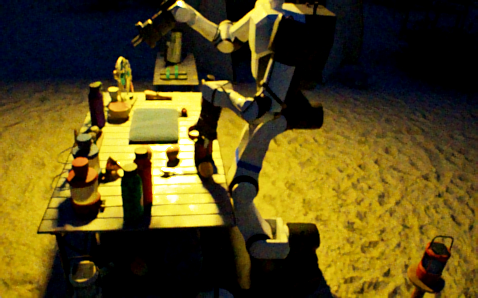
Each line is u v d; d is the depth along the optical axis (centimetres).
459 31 510.2
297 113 154.1
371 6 1095.6
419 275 143.7
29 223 228.7
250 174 168.6
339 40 505.9
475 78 520.6
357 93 462.7
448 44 493.5
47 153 297.7
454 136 380.0
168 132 183.6
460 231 251.6
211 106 151.5
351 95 455.2
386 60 603.0
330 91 461.0
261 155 163.7
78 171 126.7
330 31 135.3
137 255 174.8
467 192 293.2
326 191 281.8
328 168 309.5
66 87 414.0
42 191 256.5
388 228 250.1
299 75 141.5
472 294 204.6
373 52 638.9
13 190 254.6
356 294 201.5
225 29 175.3
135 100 216.3
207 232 206.0
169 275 159.8
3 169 274.4
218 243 145.2
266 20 129.9
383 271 216.8
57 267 201.8
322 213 259.3
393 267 220.0
